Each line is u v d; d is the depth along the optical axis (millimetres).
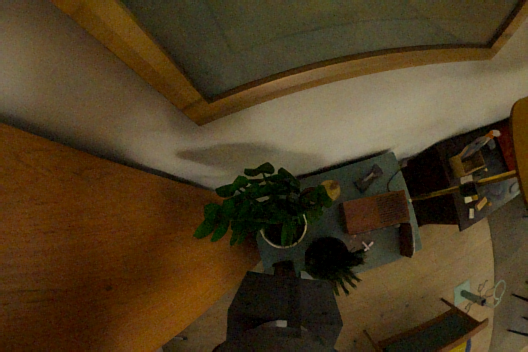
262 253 724
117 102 168
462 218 709
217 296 414
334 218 686
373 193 666
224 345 99
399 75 228
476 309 902
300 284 194
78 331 115
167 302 263
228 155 393
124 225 241
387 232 628
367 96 279
